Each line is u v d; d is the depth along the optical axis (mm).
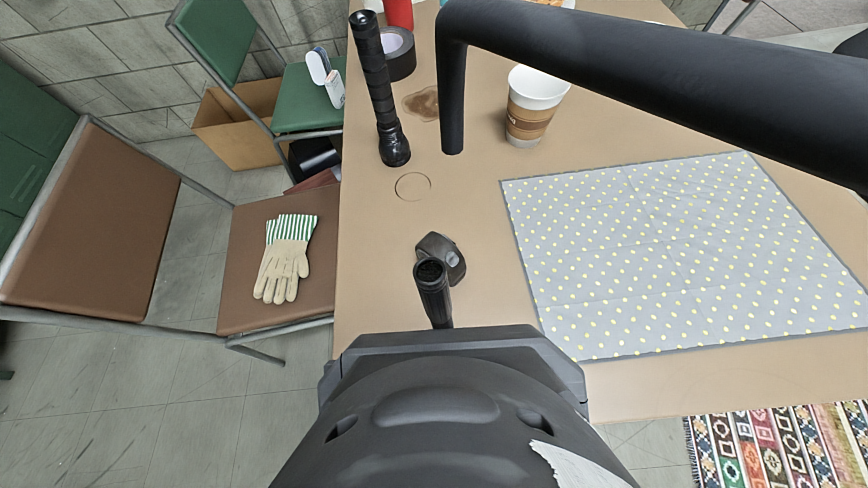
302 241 777
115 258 550
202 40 818
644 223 418
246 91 1494
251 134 1379
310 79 1156
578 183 462
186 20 777
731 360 331
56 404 1102
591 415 321
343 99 1058
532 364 105
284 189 1490
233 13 961
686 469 838
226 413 1028
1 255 1168
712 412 312
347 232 464
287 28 1306
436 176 498
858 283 355
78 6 1168
